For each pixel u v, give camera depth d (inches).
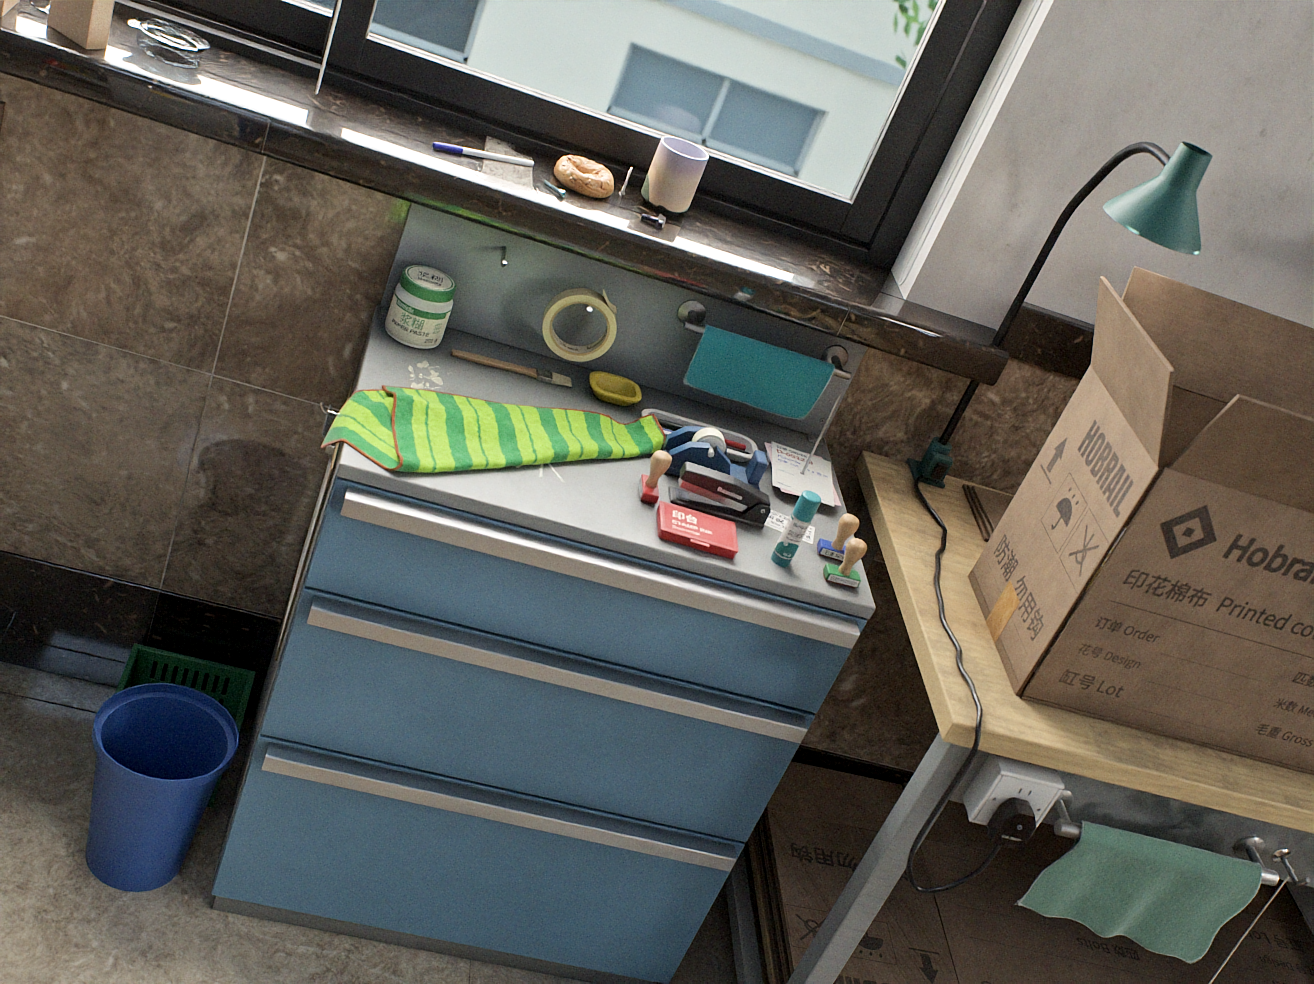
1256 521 66.93
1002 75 80.33
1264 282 86.02
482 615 72.58
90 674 94.37
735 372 81.99
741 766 79.00
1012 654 73.15
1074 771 70.20
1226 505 66.35
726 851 81.43
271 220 79.29
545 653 73.91
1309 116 80.80
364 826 79.54
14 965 76.65
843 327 82.06
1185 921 74.37
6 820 83.81
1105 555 67.70
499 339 82.87
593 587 72.12
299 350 83.47
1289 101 80.27
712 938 95.76
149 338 82.48
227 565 90.86
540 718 76.32
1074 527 70.78
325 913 82.87
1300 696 72.78
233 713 95.20
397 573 70.93
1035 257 84.23
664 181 81.31
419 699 75.13
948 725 68.50
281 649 75.57
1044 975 91.60
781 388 82.73
